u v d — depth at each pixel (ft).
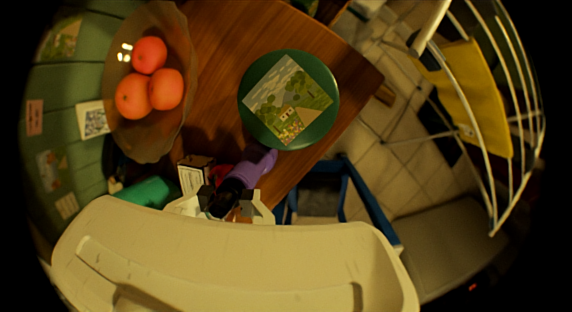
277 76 0.405
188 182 0.734
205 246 0.203
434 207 3.622
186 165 0.705
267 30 0.607
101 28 0.397
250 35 0.623
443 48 0.455
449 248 2.171
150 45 0.507
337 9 1.455
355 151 3.573
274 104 0.428
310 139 0.442
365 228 0.257
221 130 0.775
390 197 3.760
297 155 0.754
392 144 3.102
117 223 0.182
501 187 1.959
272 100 0.426
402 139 3.293
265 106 0.433
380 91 3.068
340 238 0.241
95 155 0.865
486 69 0.285
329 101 0.404
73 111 0.492
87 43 0.366
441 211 3.308
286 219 3.109
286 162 0.772
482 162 2.196
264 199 0.853
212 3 0.585
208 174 0.757
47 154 0.328
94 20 0.315
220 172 0.675
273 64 0.398
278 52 0.387
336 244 0.229
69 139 0.525
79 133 0.612
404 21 2.159
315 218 4.265
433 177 3.383
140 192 0.694
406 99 3.014
